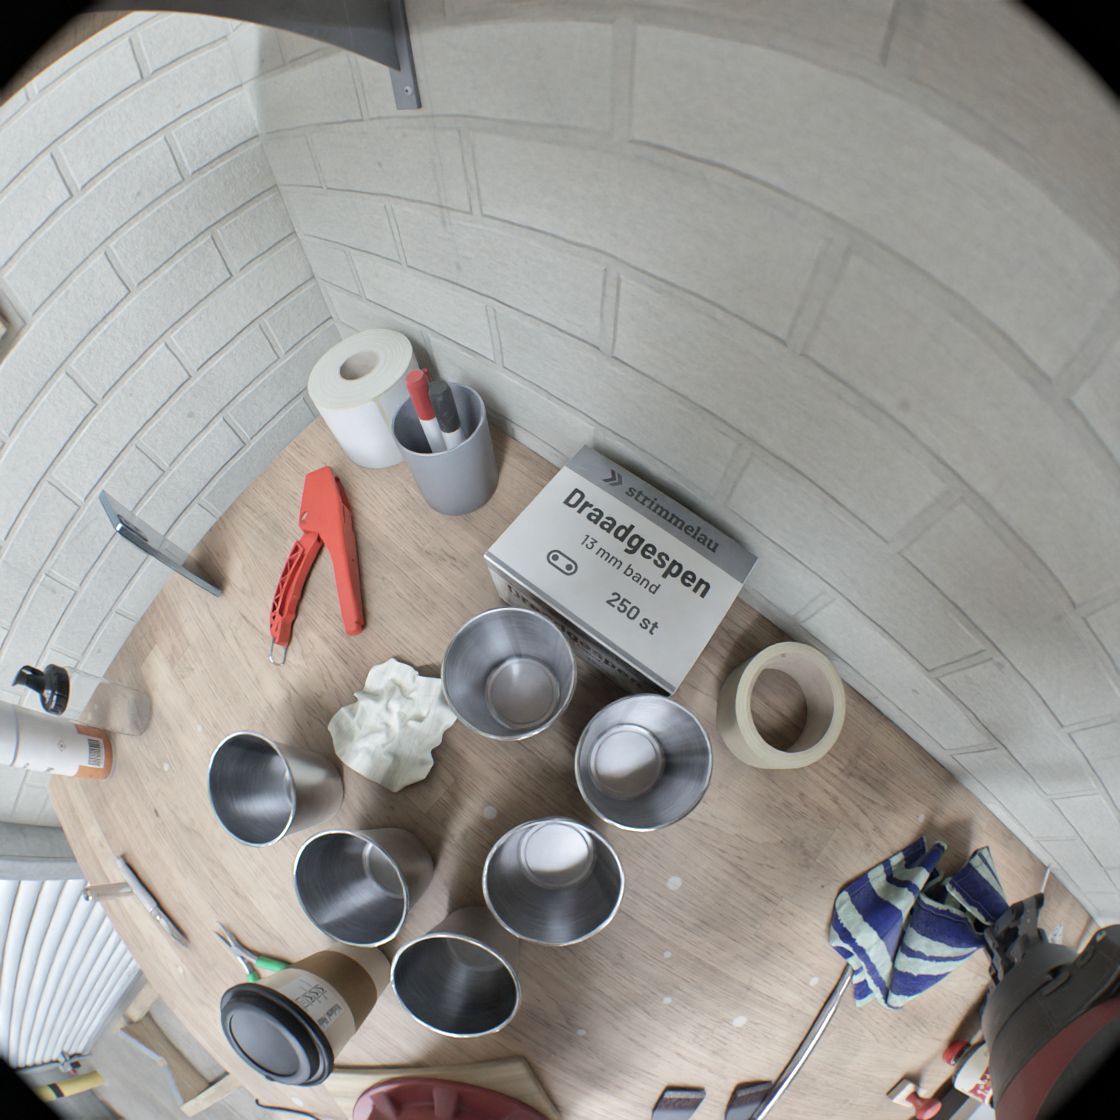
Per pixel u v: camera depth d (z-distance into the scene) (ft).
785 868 1.038
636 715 1.105
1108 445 0.280
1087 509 0.360
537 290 0.924
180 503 1.679
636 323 0.828
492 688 1.259
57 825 1.446
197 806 1.103
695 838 1.093
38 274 0.544
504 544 1.096
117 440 1.224
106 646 1.589
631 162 0.531
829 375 0.622
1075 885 0.710
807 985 0.873
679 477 1.131
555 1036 0.864
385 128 0.693
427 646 1.310
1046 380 0.324
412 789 1.159
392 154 0.765
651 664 0.984
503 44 0.407
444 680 0.948
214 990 0.830
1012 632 0.622
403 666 1.267
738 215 0.508
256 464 1.968
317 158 0.890
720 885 1.036
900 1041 0.690
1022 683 0.658
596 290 0.821
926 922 0.759
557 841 1.100
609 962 0.963
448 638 1.318
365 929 0.805
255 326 1.504
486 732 0.908
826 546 0.922
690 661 0.984
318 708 1.242
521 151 0.615
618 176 0.567
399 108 0.611
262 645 1.314
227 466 1.818
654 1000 0.905
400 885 1.048
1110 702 0.434
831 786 1.118
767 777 1.144
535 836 1.106
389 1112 0.627
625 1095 0.755
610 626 1.018
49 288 0.618
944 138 0.212
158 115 0.518
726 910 1.005
